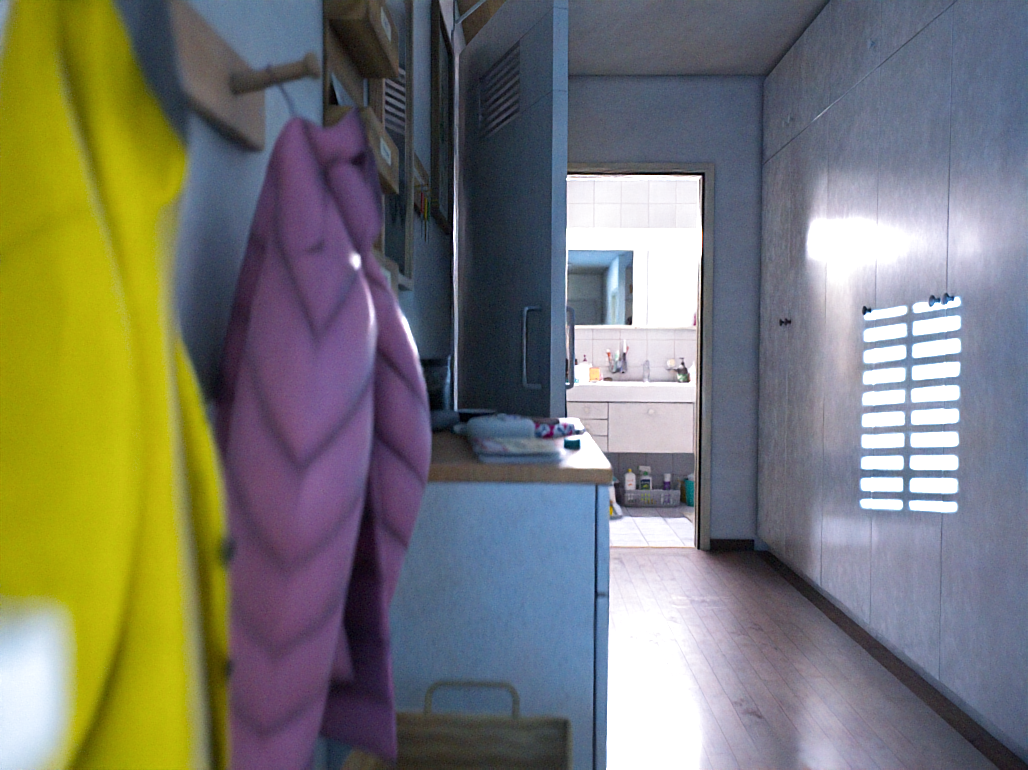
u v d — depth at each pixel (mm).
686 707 2787
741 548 5073
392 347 880
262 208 786
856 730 2624
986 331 2507
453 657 1280
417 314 2239
